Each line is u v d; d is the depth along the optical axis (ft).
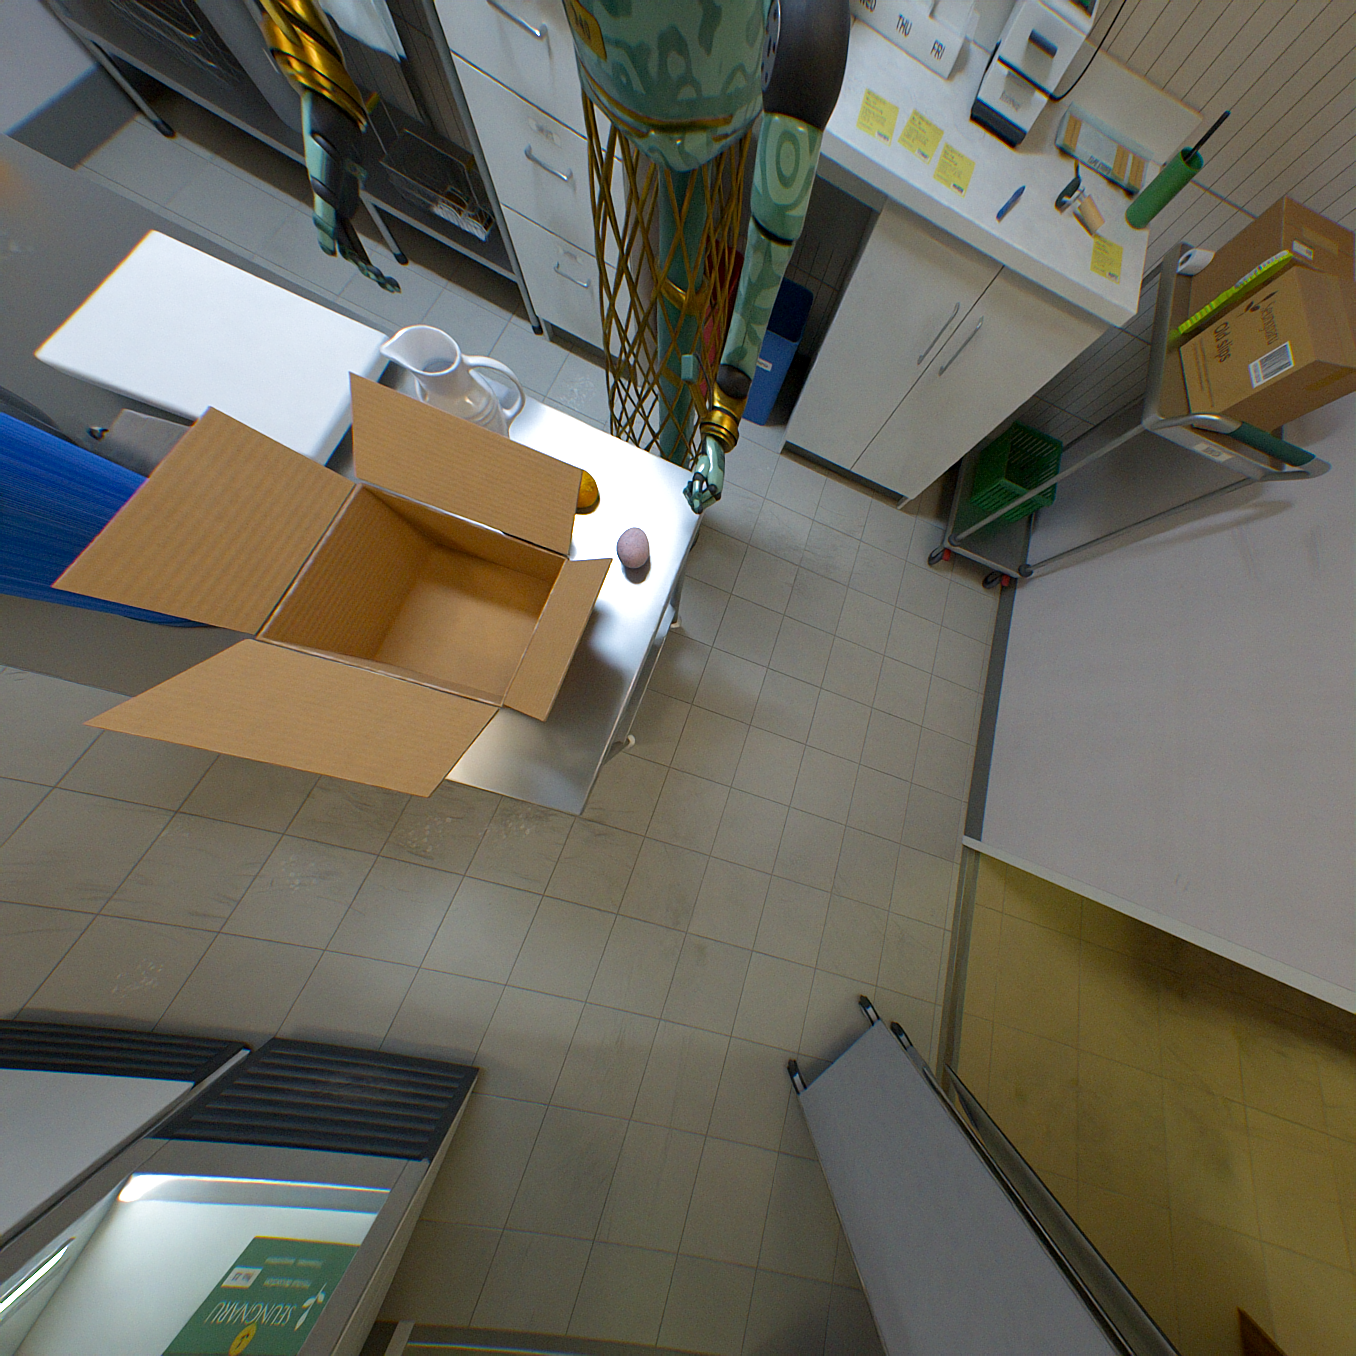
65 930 3.281
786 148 0.978
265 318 1.661
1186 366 3.435
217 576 1.105
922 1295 2.560
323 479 1.243
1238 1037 5.362
